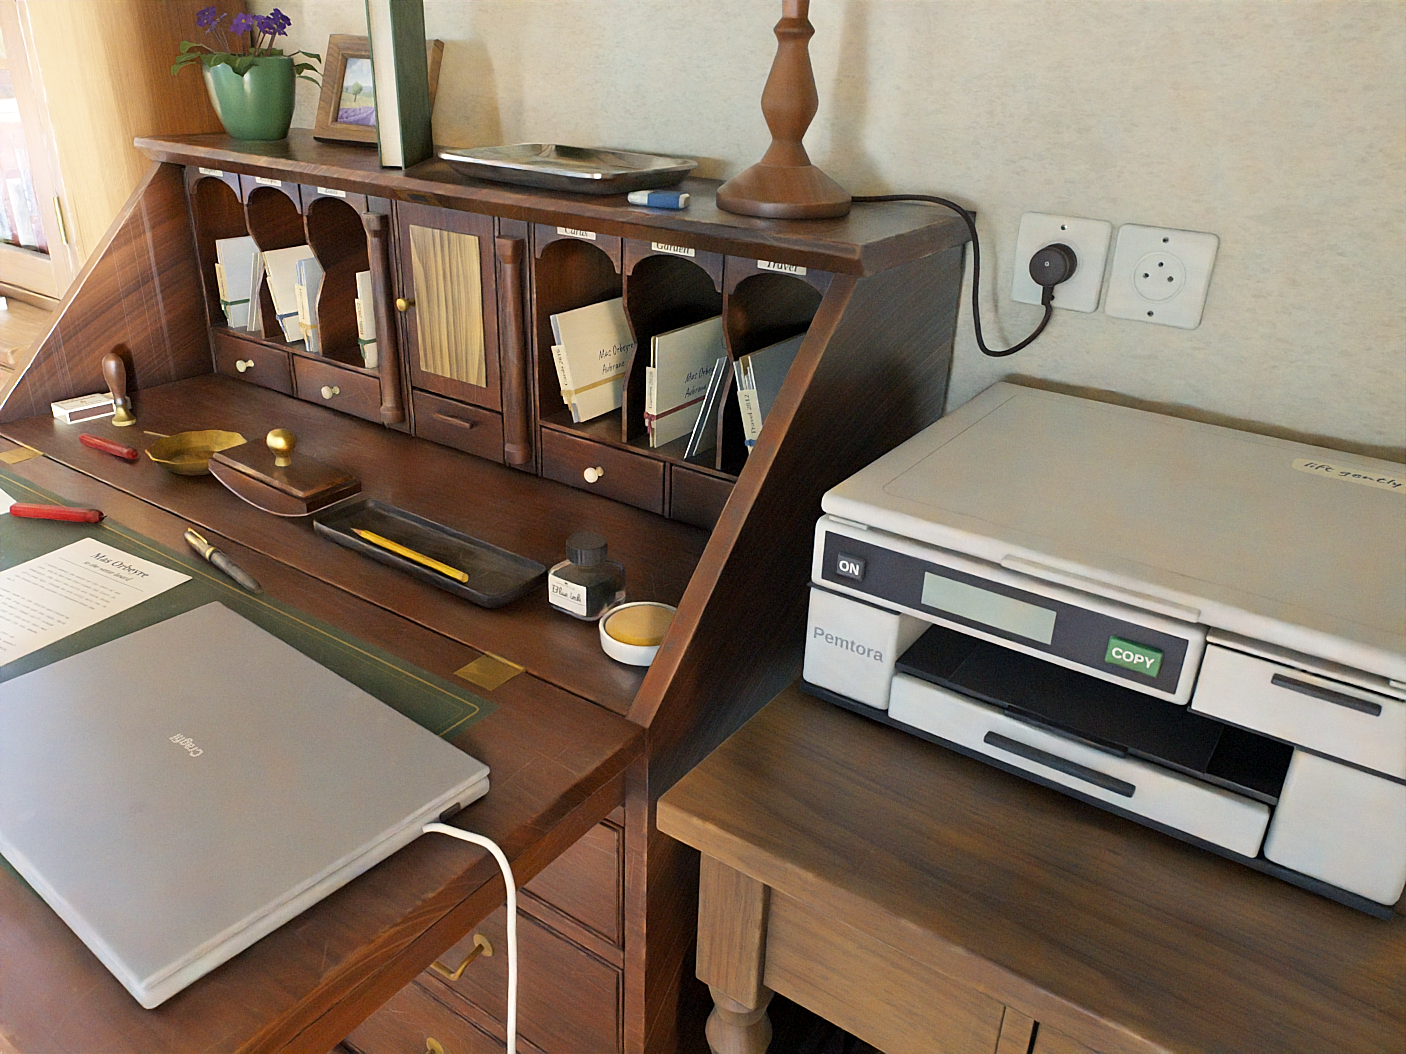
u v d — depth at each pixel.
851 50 1.050
